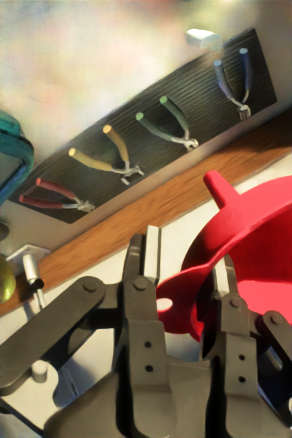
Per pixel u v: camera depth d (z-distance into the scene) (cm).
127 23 32.1
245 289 22.7
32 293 67.0
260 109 52.5
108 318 13.0
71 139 45.4
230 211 15.7
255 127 57.5
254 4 33.6
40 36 29.9
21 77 33.6
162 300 61.0
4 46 29.2
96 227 69.3
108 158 51.4
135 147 51.4
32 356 9.6
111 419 8.7
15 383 8.9
